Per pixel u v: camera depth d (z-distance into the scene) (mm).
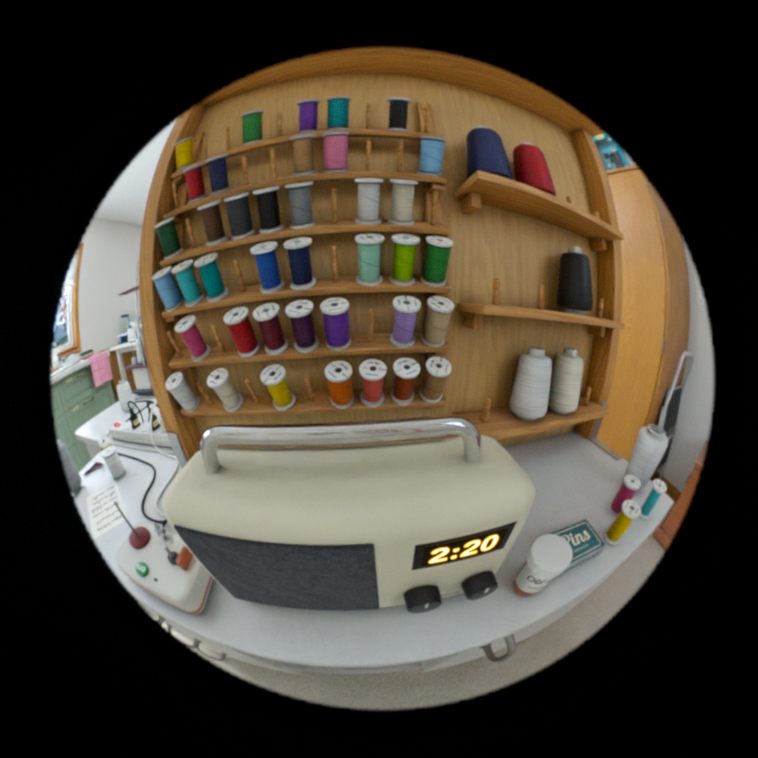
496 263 315
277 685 240
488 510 118
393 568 123
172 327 281
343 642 124
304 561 111
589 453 352
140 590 91
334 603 134
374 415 367
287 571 114
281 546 106
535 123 222
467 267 313
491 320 341
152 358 252
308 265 251
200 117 155
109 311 1446
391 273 307
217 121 176
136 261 1747
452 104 216
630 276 722
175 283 236
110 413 492
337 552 109
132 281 1761
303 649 111
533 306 340
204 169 213
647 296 641
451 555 123
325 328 274
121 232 1297
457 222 291
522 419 341
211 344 305
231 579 118
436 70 158
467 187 237
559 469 330
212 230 218
